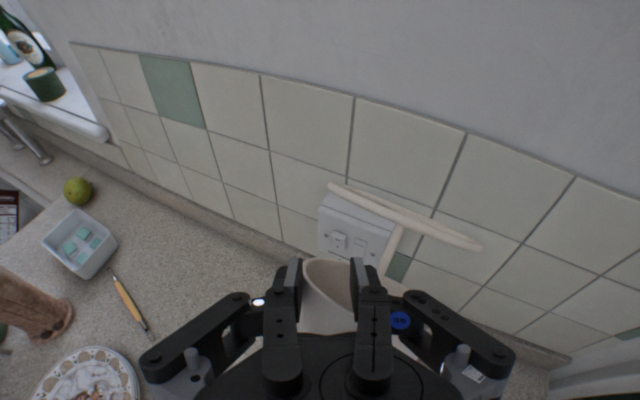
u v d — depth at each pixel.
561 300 0.326
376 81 0.255
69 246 0.556
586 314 0.321
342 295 0.253
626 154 0.191
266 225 0.515
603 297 0.289
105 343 0.457
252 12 0.251
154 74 0.360
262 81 0.299
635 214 0.211
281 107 0.314
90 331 0.467
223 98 0.340
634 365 0.348
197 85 0.342
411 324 0.134
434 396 0.081
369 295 0.138
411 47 0.219
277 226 0.501
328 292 0.249
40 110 0.609
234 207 0.521
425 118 0.254
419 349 0.128
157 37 0.319
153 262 0.566
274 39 0.264
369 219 0.341
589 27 0.153
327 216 0.349
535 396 0.422
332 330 0.164
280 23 0.249
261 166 0.403
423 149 0.276
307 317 0.175
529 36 0.172
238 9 0.253
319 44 0.251
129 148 0.555
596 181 0.215
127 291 0.523
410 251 0.393
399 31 0.213
